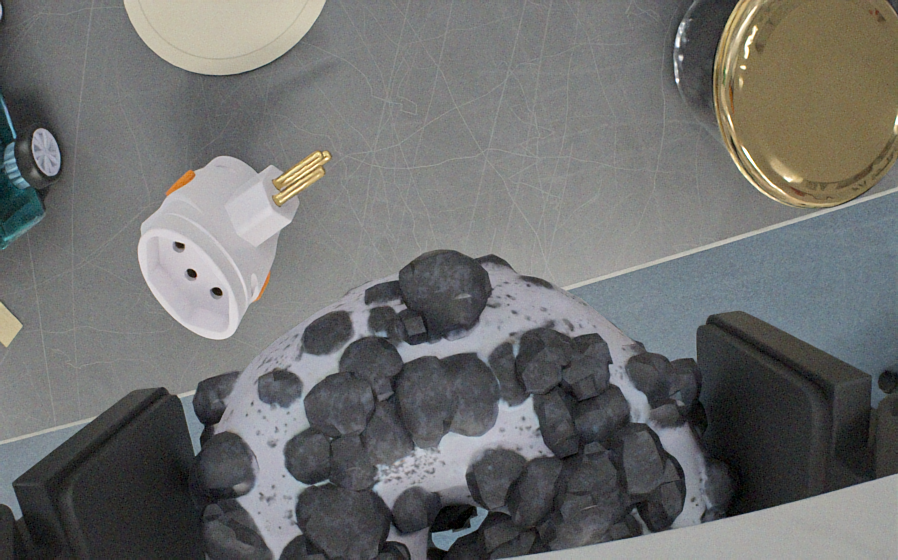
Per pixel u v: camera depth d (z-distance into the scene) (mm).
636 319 1277
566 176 267
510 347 83
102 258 272
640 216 276
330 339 85
